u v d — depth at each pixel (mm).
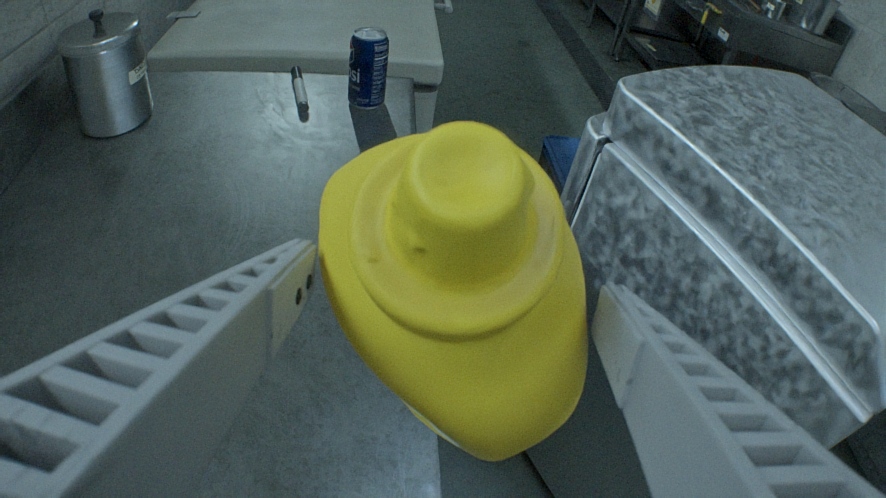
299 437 424
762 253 594
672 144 695
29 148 626
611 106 794
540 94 2796
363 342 108
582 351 117
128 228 565
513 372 108
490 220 74
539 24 3649
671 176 711
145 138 696
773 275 584
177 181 637
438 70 993
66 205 576
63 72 694
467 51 3083
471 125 79
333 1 1162
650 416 80
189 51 913
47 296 474
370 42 732
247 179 657
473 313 89
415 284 91
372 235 93
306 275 112
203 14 1051
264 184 654
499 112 2582
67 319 460
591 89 2954
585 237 900
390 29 1065
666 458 71
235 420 425
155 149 679
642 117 733
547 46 3342
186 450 60
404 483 408
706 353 84
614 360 100
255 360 86
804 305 546
